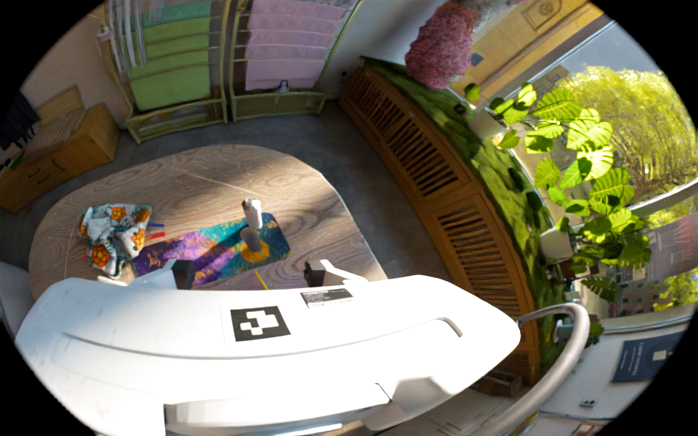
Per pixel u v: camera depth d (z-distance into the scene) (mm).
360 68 1324
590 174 692
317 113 1618
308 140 1496
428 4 628
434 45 878
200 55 686
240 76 1114
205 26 465
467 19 604
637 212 526
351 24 857
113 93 578
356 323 65
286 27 709
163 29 324
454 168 1131
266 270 400
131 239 281
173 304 52
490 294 1279
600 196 667
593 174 671
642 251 395
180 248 346
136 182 346
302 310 68
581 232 748
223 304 61
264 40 770
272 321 58
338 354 50
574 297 925
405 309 77
